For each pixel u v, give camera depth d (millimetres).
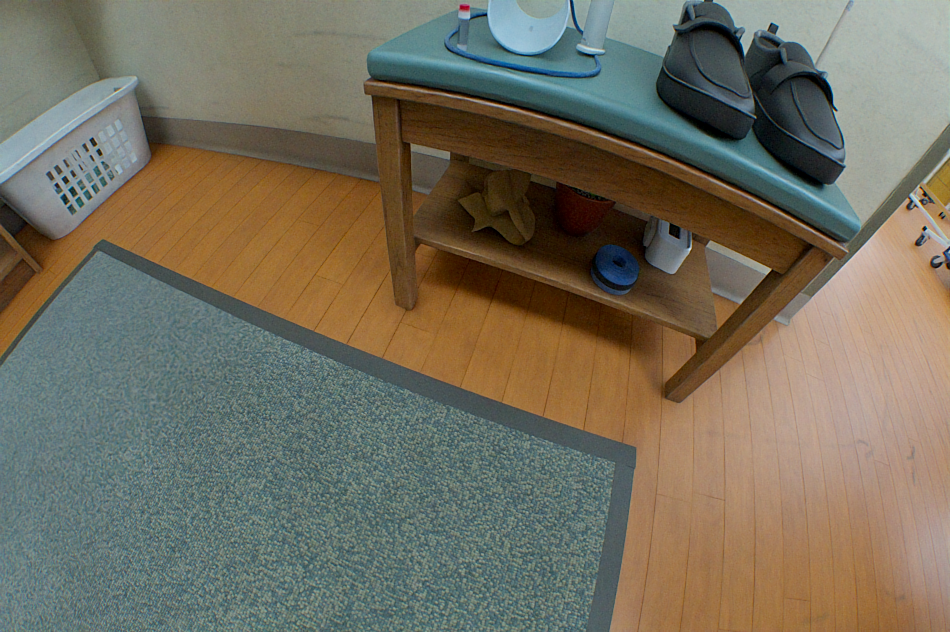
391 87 351
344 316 666
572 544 482
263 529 446
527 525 494
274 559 426
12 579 298
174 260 707
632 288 570
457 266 761
